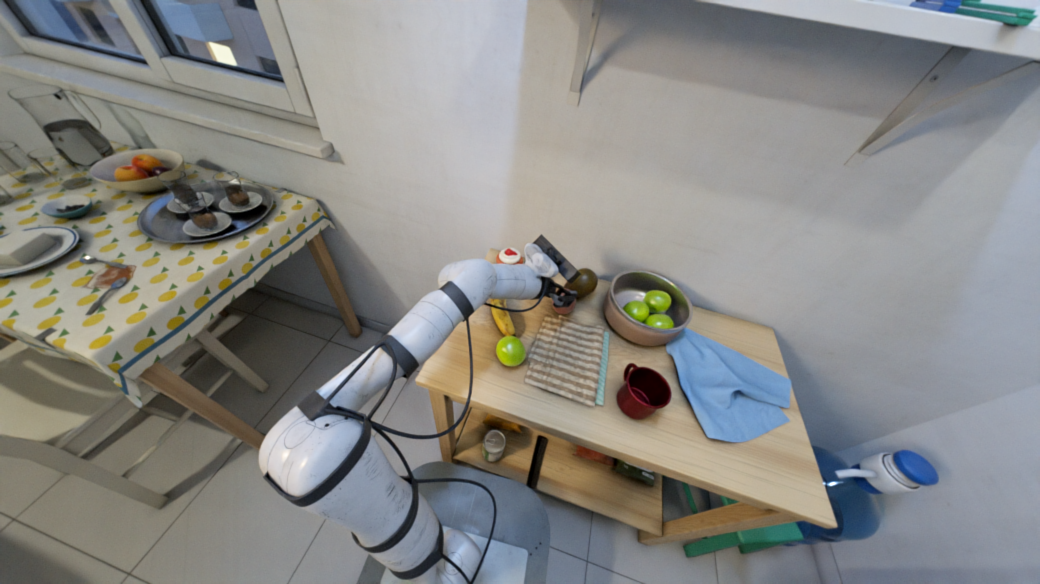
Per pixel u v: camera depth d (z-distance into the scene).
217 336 1.502
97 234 0.842
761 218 0.707
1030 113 0.488
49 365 0.895
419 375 0.678
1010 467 0.796
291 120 0.954
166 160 1.031
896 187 0.599
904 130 0.518
